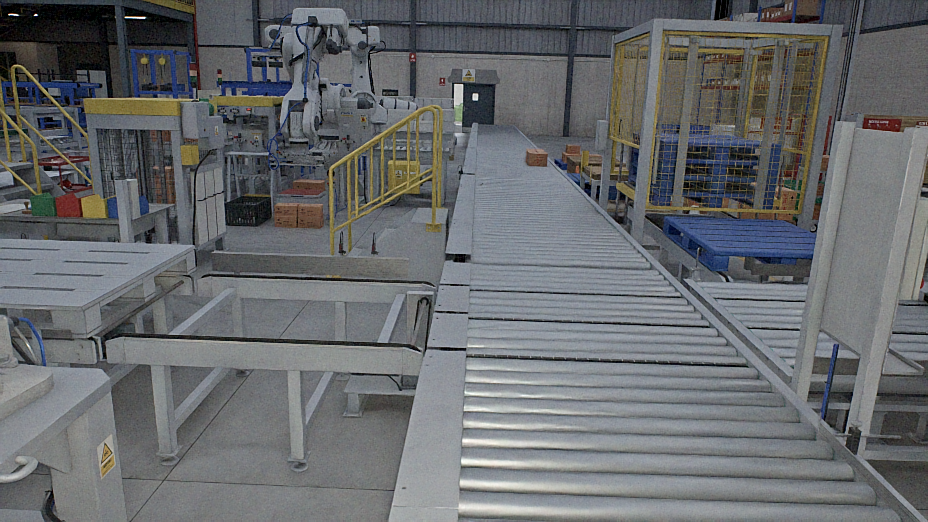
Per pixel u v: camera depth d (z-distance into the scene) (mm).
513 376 2607
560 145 22131
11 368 1979
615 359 2803
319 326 4735
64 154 7439
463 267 4108
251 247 6985
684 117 5345
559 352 2846
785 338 3152
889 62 13027
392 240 5484
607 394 2481
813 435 2231
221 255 3898
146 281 3248
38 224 4270
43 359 2271
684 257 4893
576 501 1803
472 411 2307
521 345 2948
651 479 1916
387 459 3057
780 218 8690
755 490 1893
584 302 3540
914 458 2912
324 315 4967
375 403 3600
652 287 3871
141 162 6584
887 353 2077
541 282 3893
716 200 5374
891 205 2002
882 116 6941
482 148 13019
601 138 6666
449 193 11054
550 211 6290
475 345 2949
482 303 3530
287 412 3470
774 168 5465
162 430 2909
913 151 1920
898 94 12716
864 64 13887
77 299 2796
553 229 5474
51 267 3263
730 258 7113
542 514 1783
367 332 4646
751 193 5593
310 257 3886
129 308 3421
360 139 9230
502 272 4115
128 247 3704
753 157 5739
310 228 8008
